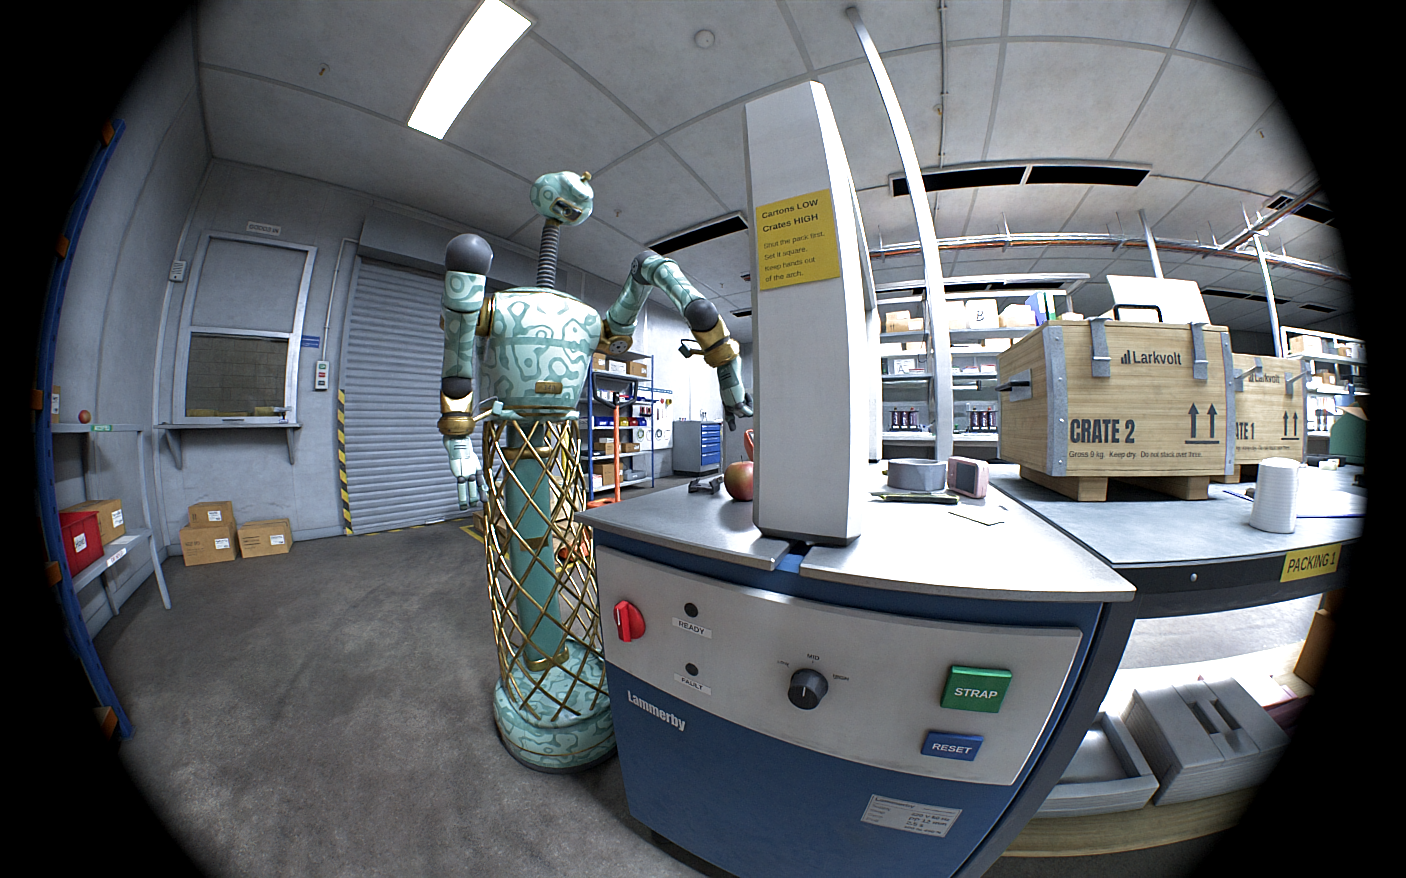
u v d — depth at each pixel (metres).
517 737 0.572
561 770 0.570
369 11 0.483
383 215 1.802
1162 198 1.023
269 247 1.215
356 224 1.790
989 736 0.162
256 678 0.430
